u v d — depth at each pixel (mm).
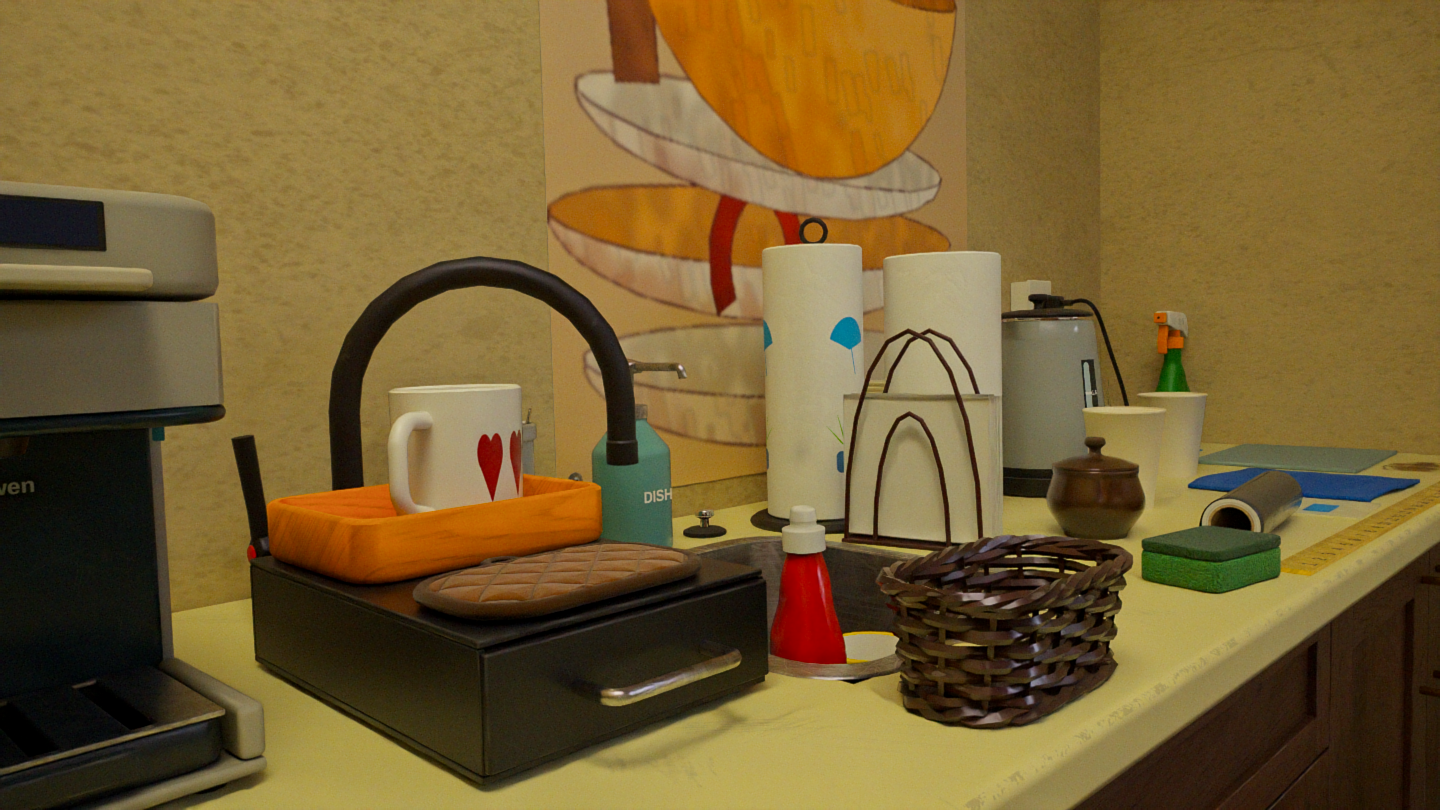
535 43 980
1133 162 1787
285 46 814
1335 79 1559
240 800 441
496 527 588
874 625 900
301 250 828
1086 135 1789
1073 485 940
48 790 392
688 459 1135
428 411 603
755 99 1194
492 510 585
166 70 754
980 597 484
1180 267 1741
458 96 924
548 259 996
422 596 483
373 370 874
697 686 522
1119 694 542
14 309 384
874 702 539
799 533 699
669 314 1109
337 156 847
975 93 1532
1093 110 1805
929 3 1438
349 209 855
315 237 836
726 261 1168
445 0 912
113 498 501
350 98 853
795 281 1015
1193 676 586
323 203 840
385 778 460
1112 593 557
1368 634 994
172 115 758
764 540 975
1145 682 559
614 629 483
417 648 474
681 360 1123
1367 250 1543
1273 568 779
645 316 1085
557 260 1003
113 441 500
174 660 519
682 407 1126
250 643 679
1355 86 1540
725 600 535
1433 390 1495
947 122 1478
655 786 444
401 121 886
